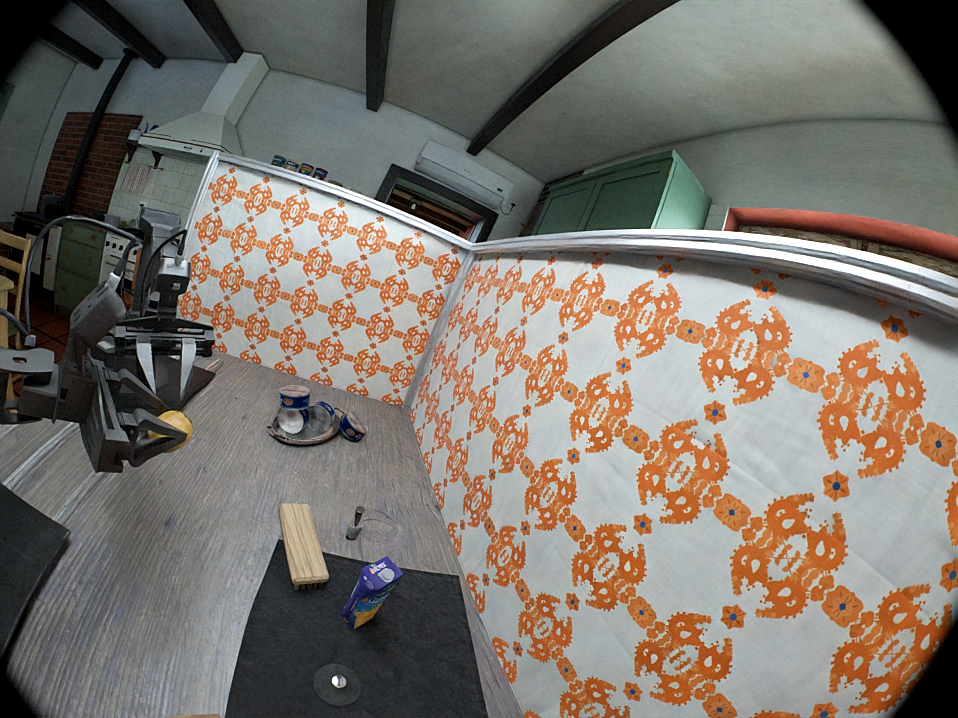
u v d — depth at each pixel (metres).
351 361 1.115
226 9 0.601
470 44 1.042
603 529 0.329
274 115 1.671
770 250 0.192
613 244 0.418
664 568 0.239
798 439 0.162
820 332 0.156
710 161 0.947
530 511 0.457
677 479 0.268
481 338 0.821
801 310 0.177
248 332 0.945
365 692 0.249
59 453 0.226
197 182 1.659
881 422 0.090
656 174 0.916
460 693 0.291
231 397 0.734
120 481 0.304
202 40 0.846
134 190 1.377
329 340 1.060
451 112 1.866
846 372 0.128
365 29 1.002
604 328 0.435
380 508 0.645
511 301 0.730
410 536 0.600
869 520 0.078
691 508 0.241
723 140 0.863
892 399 0.082
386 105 1.926
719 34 0.379
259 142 1.733
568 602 0.323
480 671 0.341
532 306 0.638
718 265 0.275
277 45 1.118
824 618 0.076
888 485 0.071
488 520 0.546
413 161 2.203
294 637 0.283
